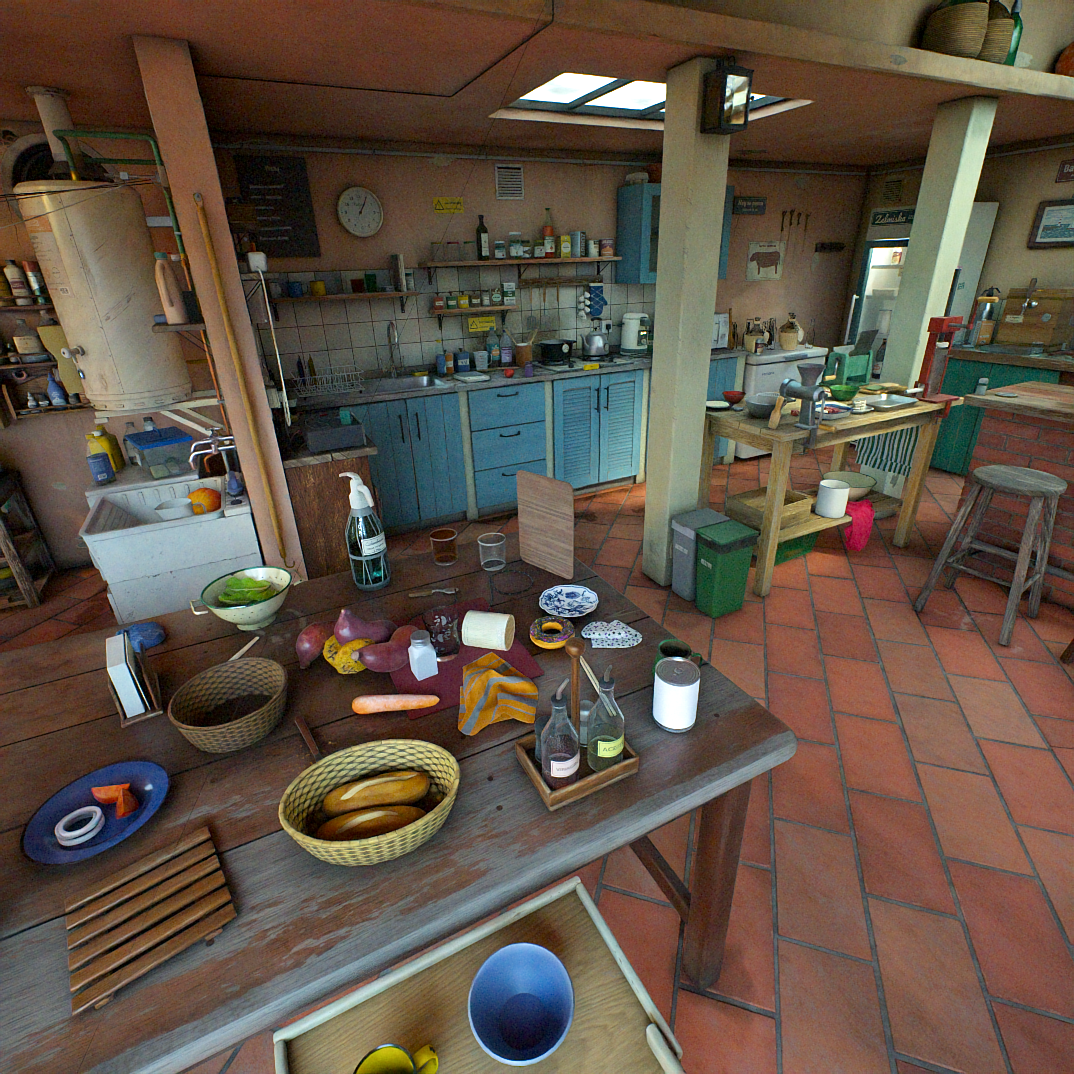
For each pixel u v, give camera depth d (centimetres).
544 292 410.6
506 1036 67.7
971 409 422.6
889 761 197.4
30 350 295.3
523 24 179.5
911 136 379.0
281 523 250.3
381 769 98.3
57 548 340.0
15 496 317.0
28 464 319.8
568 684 120.6
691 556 281.1
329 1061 66.3
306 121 289.3
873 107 298.5
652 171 399.1
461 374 371.6
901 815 178.4
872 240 464.5
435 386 351.4
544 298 412.4
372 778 95.3
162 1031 67.5
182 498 248.7
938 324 285.7
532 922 79.5
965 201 302.9
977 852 166.8
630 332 431.0
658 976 140.5
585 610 144.0
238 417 228.2
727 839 115.3
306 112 272.6
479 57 207.1
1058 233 405.0
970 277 446.0
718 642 260.8
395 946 75.6
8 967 74.2
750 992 136.9
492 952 76.2
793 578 310.1
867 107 298.1
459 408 358.1
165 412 272.2
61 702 120.2
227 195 316.4
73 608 304.1
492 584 158.1
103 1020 68.7
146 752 106.8
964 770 193.4
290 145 320.9
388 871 84.5
